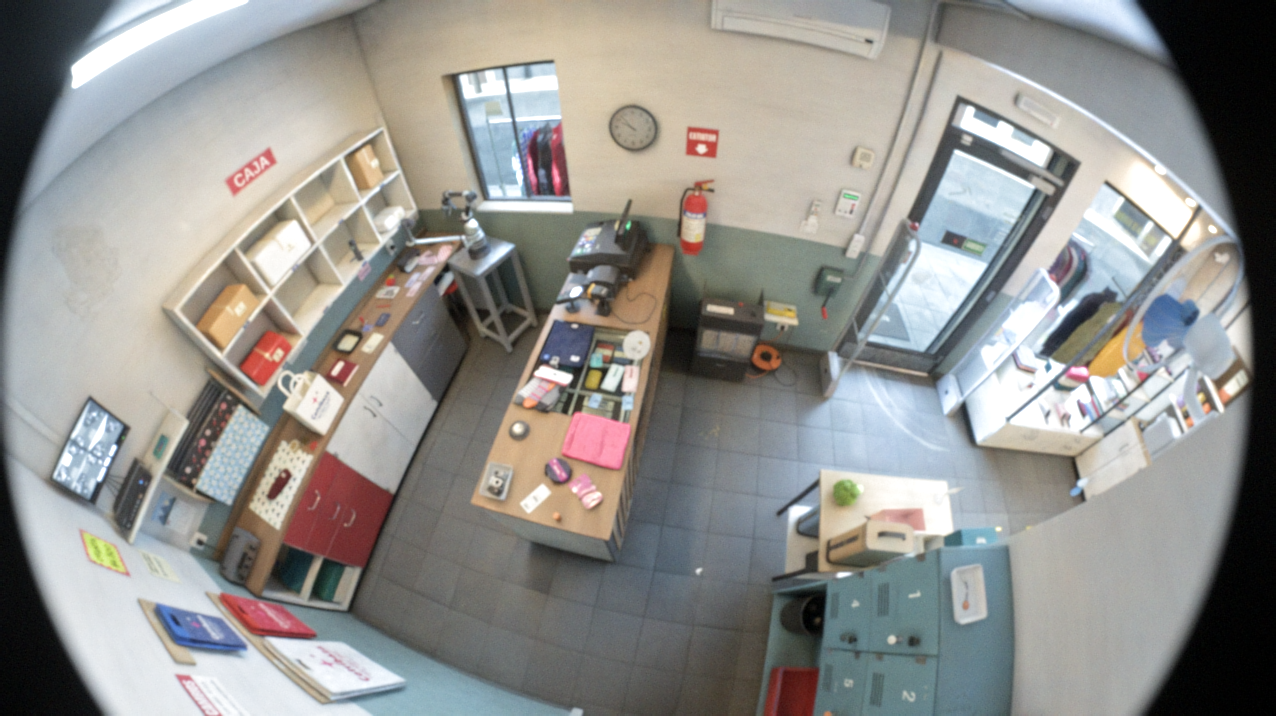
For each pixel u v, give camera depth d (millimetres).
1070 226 1330
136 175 599
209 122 864
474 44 1573
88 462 483
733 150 1878
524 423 1680
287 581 1464
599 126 1927
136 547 607
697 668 1714
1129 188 872
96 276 526
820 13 1048
